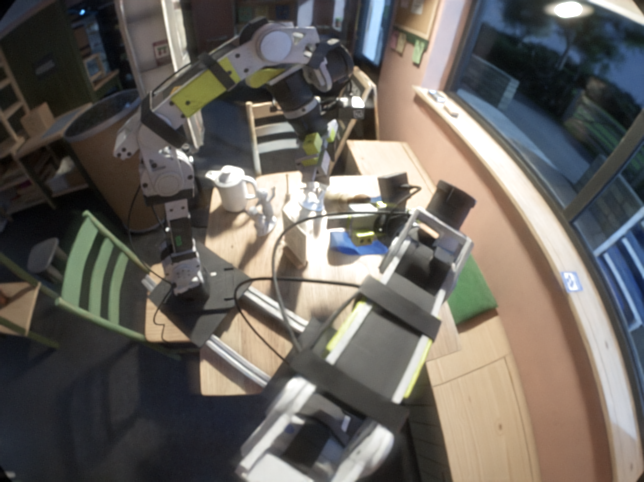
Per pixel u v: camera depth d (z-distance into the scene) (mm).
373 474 883
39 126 1092
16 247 1320
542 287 711
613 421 289
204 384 496
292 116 354
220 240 732
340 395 144
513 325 859
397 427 133
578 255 650
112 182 1166
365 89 1446
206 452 877
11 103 874
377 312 199
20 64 700
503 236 916
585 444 367
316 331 567
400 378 162
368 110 1731
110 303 674
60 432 677
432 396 770
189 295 531
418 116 1445
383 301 201
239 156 2123
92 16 1725
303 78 318
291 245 683
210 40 2690
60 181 1444
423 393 878
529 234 769
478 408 718
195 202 1750
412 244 250
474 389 764
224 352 526
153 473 739
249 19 2769
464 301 899
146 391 999
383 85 1839
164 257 442
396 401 147
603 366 401
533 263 756
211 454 876
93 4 1363
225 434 951
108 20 1783
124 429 840
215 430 955
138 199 1369
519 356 804
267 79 298
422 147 1477
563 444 461
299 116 352
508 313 893
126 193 1279
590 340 456
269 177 1324
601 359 416
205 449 886
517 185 833
